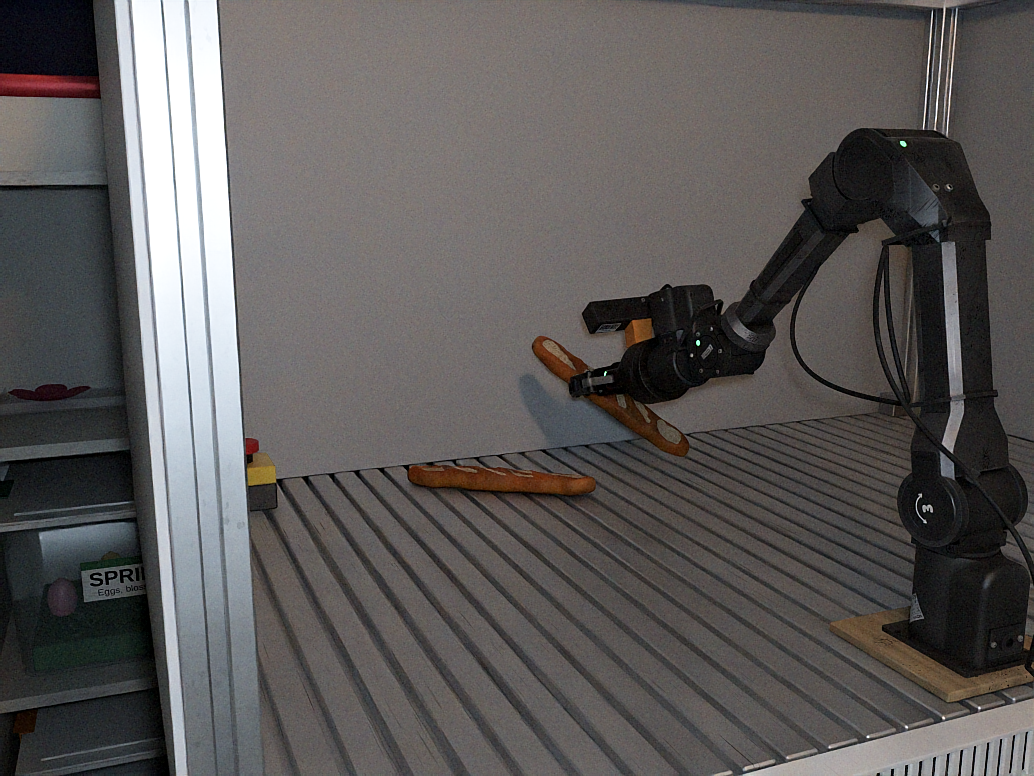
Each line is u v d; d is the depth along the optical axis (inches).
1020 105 59.16
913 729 29.12
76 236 64.31
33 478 60.81
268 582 40.13
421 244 53.76
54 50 60.89
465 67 52.87
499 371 56.84
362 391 54.05
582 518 46.88
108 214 64.73
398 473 54.20
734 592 38.43
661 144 58.01
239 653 21.09
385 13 50.82
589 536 44.59
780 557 41.96
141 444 26.30
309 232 51.43
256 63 48.97
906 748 28.08
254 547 43.55
